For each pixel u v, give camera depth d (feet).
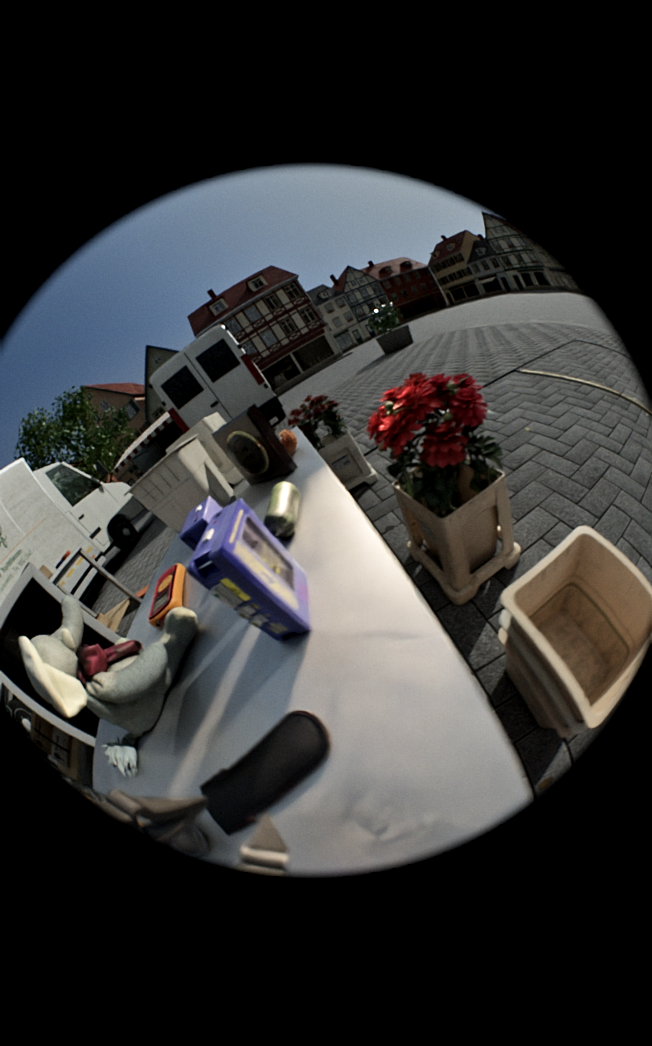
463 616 2.005
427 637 0.578
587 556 0.843
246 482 2.711
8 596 1.368
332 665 0.660
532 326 7.528
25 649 0.388
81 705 0.500
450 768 0.311
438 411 1.827
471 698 0.408
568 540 0.868
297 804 0.370
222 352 12.932
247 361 13.516
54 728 1.842
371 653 0.629
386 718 0.475
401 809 0.279
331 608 0.825
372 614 0.723
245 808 0.372
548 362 4.335
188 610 1.090
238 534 0.686
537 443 2.888
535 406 3.484
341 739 0.481
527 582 0.897
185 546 2.229
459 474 2.182
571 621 1.051
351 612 0.769
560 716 0.585
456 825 0.176
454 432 1.294
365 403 9.404
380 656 0.608
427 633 0.586
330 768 0.429
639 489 1.261
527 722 1.035
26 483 7.777
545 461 2.589
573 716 0.454
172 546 2.499
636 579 0.468
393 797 0.312
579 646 0.905
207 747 0.597
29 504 7.716
